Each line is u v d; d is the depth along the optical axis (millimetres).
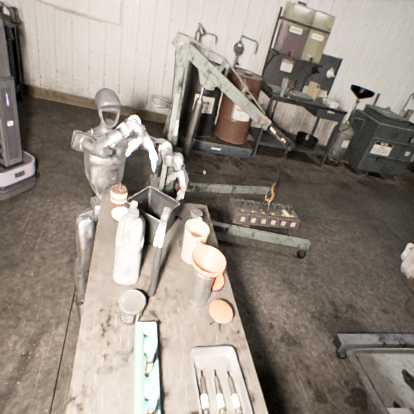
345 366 2242
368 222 4152
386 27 4973
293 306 2575
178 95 2437
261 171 4588
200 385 942
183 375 966
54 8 4034
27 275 2155
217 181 3981
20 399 1583
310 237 3487
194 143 4508
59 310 2010
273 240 2961
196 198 3518
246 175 4348
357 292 2936
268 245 3159
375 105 5671
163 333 1061
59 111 4383
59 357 1783
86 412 824
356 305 2789
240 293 2531
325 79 5169
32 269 2203
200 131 4532
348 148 5676
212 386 959
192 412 890
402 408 1941
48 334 1870
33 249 2345
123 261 1112
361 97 4978
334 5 4650
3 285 2049
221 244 2970
